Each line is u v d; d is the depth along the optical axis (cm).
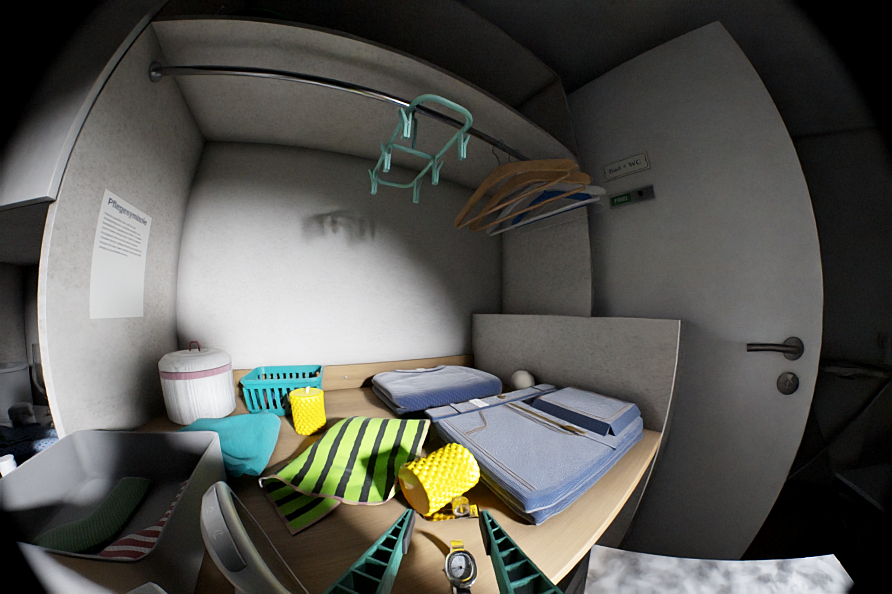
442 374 60.9
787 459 16.0
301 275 54.7
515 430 32.4
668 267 45.1
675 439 41.6
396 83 33.5
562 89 55.5
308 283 55.9
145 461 12.9
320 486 21.5
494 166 65.7
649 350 34.9
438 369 65.7
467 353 84.4
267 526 14.7
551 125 62.9
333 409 46.4
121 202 14.9
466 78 61.1
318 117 39.9
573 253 63.6
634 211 51.2
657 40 35.9
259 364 49.8
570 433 29.8
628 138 47.3
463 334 83.0
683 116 31.5
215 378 32.3
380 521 18.8
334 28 35.0
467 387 52.4
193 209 36.8
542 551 14.7
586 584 12.8
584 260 60.5
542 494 18.5
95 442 8.6
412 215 70.2
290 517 16.7
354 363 63.7
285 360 53.5
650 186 45.4
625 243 55.1
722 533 23.3
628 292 55.6
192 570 6.3
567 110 56.1
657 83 33.3
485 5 42.8
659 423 31.9
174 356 27.3
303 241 54.2
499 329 72.1
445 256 77.4
